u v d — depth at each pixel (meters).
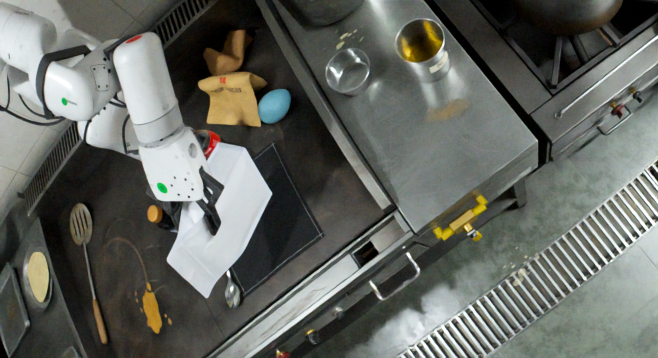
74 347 0.768
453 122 0.893
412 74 0.889
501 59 1.408
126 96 0.469
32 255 0.813
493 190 0.972
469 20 1.443
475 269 1.665
